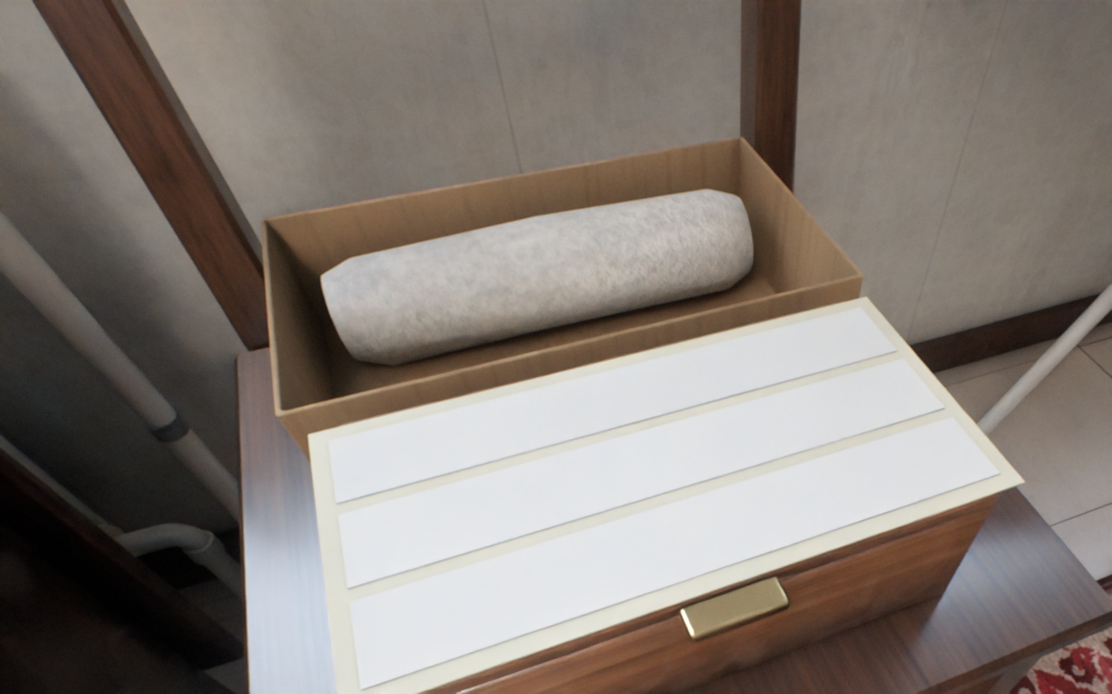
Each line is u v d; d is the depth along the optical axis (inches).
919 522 10.73
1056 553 14.32
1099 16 30.12
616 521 10.37
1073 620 13.42
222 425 28.60
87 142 20.17
